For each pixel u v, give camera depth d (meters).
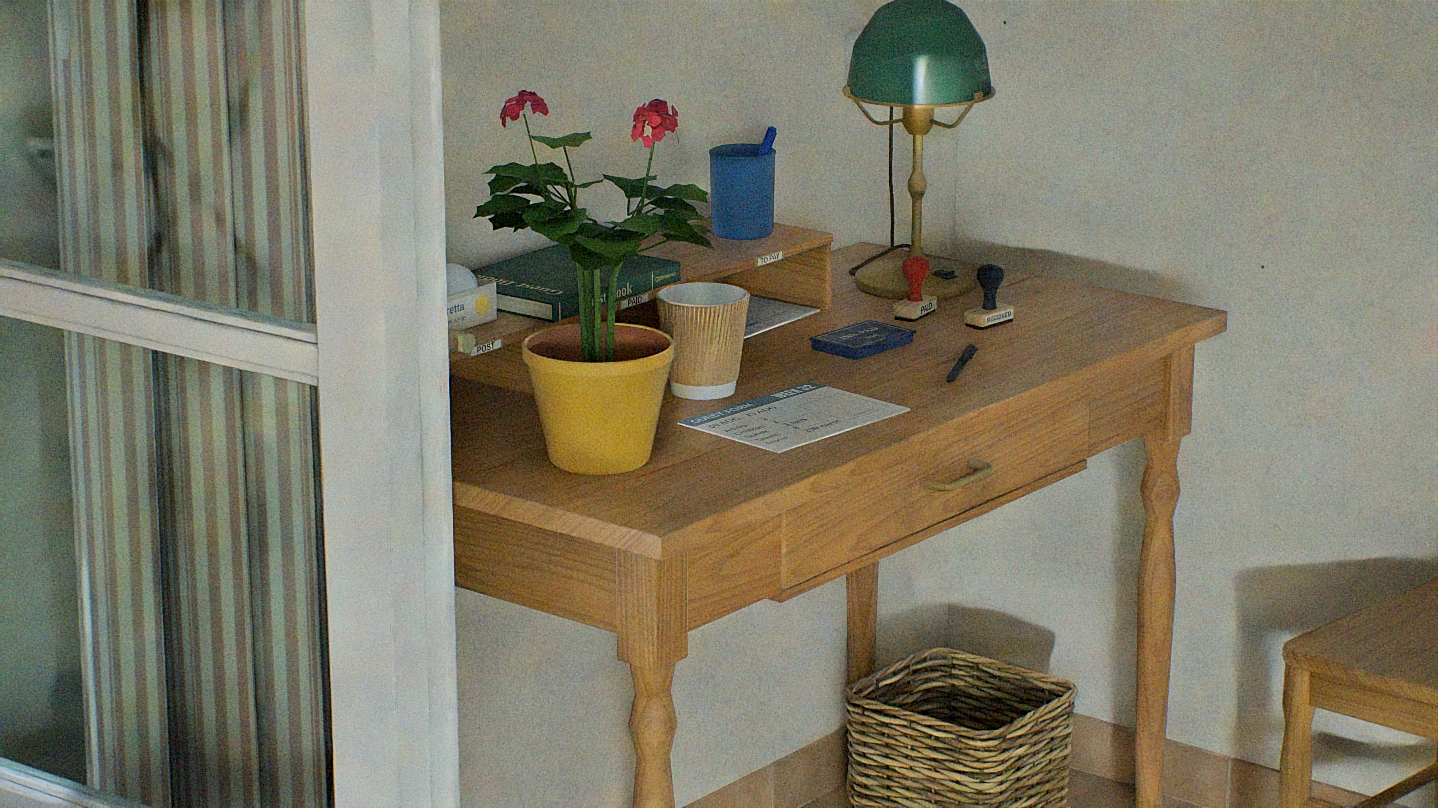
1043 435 3.805
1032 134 4.413
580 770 4.103
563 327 3.477
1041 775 4.140
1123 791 4.527
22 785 3.149
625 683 4.142
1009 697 4.249
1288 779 3.855
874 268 4.126
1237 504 4.341
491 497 3.358
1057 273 4.438
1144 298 4.065
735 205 3.945
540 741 4.032
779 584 3.458
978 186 4.488
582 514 3.286
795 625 4.405
